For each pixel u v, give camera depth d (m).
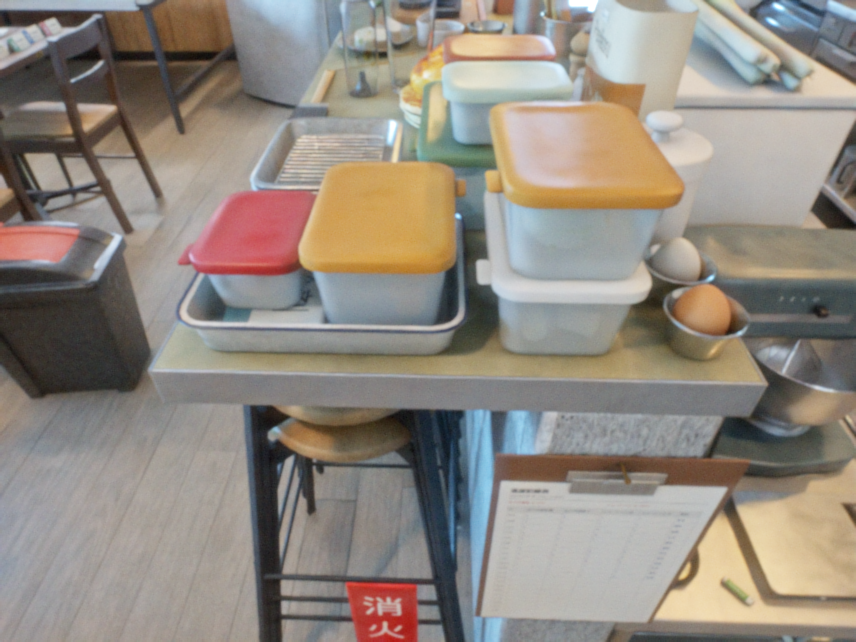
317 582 1.330
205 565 1.363
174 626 1.257
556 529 0.582
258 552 0.903
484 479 1.052
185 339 0.490
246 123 3.511
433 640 1.232
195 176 2.956
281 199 0.527
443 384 0.459
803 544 0.794
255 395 0.477
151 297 2.168
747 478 0.902
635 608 0.692
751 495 0.853
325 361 0.468
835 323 0.753
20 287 1.480
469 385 0.459
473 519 1.324
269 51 3.484
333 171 0.524
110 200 2.407
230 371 0.460
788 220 0.917
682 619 0.740
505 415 0.753
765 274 0.719
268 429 0.785
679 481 0.522
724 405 0.463
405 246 0.428
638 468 0.512
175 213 2.660
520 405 0.473
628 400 0.464
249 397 0.479
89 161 2.294
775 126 0.819
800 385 0.802
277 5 3.270
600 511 0.557
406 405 0.478
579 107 0.480
